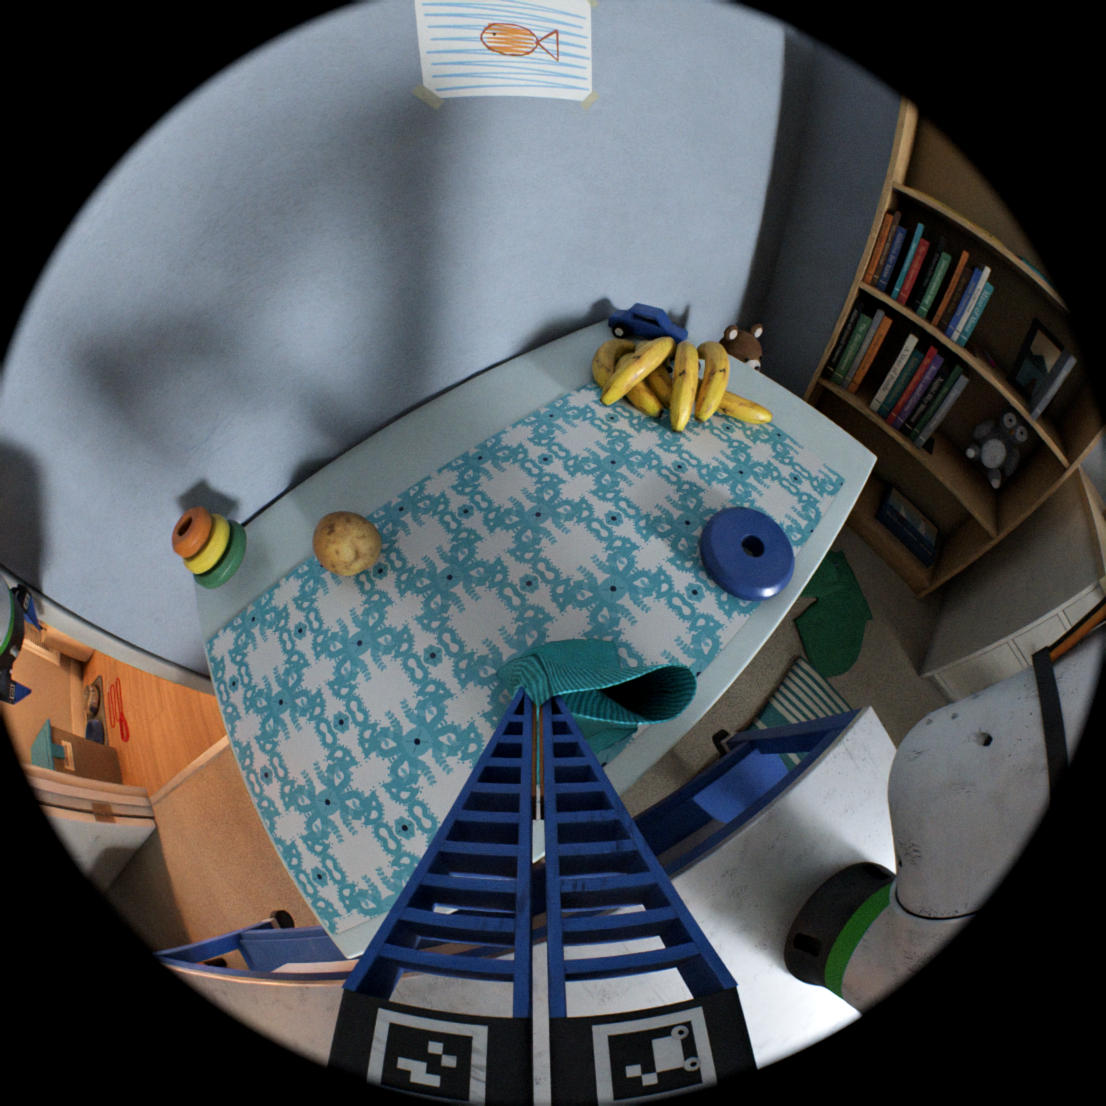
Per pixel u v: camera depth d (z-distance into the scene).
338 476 0.494
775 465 0.457
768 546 0.363
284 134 0.170
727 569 0.353
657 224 0.582
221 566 0.346
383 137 0.240
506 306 0.546
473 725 0.316
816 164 0.568
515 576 0.394
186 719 0.838
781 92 0.361
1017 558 0.530
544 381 0.572
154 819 0.608
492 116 0.280
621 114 0.346
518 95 0.265
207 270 0.228
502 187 0.379
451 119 0.261
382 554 0.418
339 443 0.520
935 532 0.900
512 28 0.166
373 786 0.284
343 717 0.320
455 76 0.209
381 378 0.497
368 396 0.502
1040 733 0.053
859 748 0.275
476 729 0.314
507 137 0.316
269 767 0.286
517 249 0.475
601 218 0.508
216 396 0.334
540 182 0.400
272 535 0.447
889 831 0.213
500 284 0.507
